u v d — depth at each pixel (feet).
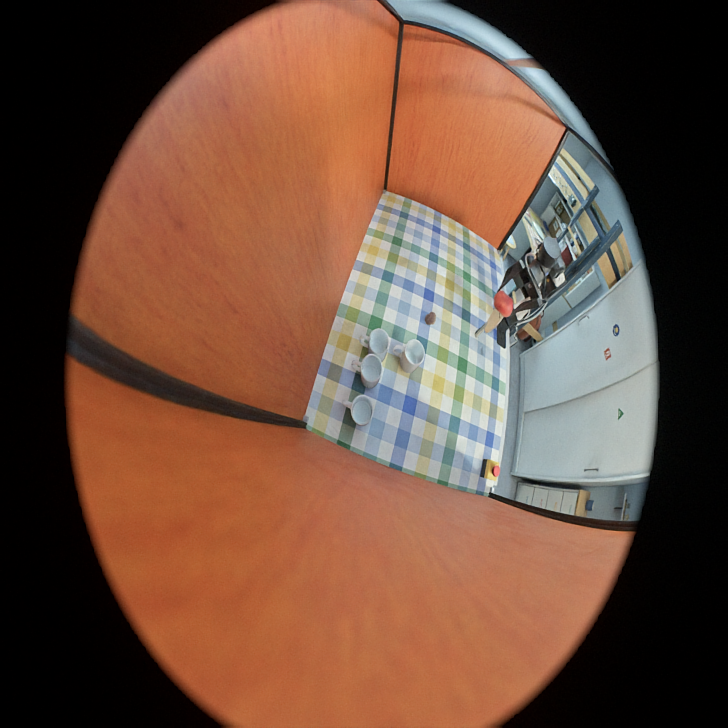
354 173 1.531
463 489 2.123
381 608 0.184
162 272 0.284
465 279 2.782
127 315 0.177
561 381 3.211
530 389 4.741
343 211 1.651
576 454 2.156
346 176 1.391
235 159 0.376
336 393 2.353
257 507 0.300
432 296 2.672
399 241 2.884
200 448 0.334
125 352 0.188
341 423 2.282
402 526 0.532
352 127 1.048
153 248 0.215
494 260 2.959
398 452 2.225
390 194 3.193
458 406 2.347
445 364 2.459
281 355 1.334
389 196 3.175
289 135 0.557
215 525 0.179
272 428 1.164
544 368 4.112
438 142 1.912
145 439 0.165
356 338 2.501
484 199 2.344
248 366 0.950
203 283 0.489
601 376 1.538
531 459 4.011
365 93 0.884
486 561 0.345
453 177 2.346
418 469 2.184
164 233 0.238
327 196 1.225
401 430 2.278
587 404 2.039
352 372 2.409
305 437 1.563
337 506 0.515
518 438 4.910
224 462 0.369
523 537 0.514
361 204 2.134
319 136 0.766
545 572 0.199
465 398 2.370
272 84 0.263
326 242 1.531
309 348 1.895
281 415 1.537
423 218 3.059
